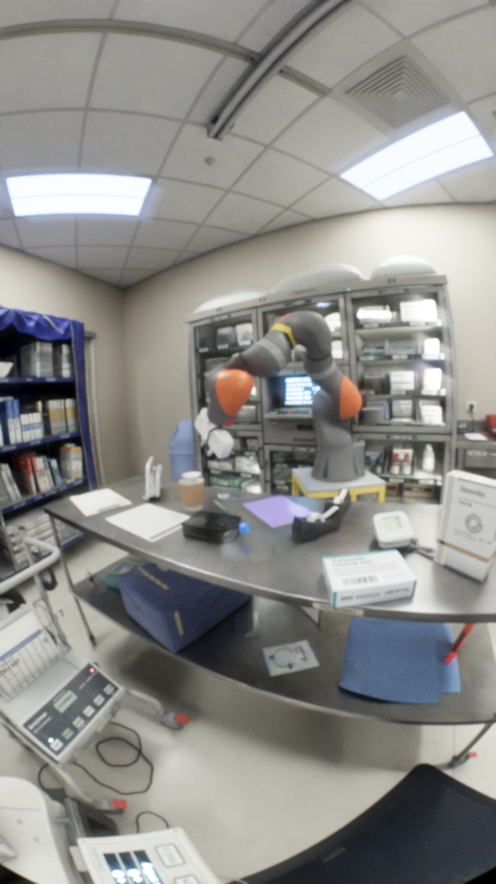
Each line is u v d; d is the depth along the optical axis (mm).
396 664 694
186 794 474
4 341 2009
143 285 3625
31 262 2244
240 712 889
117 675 1045
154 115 989
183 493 1085
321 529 839
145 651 1242
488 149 928
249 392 972
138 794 438
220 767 610
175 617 838
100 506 1130
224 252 2937
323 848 225
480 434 1815
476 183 1341
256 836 304
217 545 824
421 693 551
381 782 455
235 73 745
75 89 616
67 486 2146
